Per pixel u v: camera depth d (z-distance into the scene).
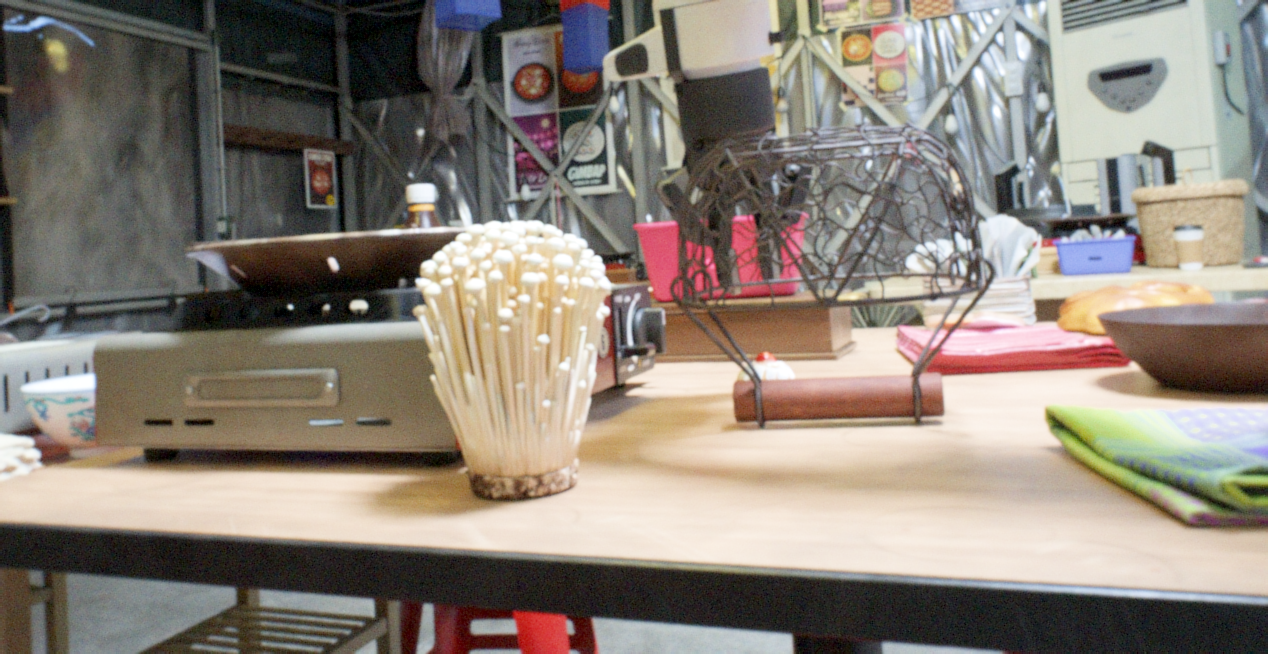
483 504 0.484
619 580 0.382
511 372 0.479
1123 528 0.379
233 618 1.378
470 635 1.941
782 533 0.402
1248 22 5.463
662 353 0.848
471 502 0.489
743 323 1.000
